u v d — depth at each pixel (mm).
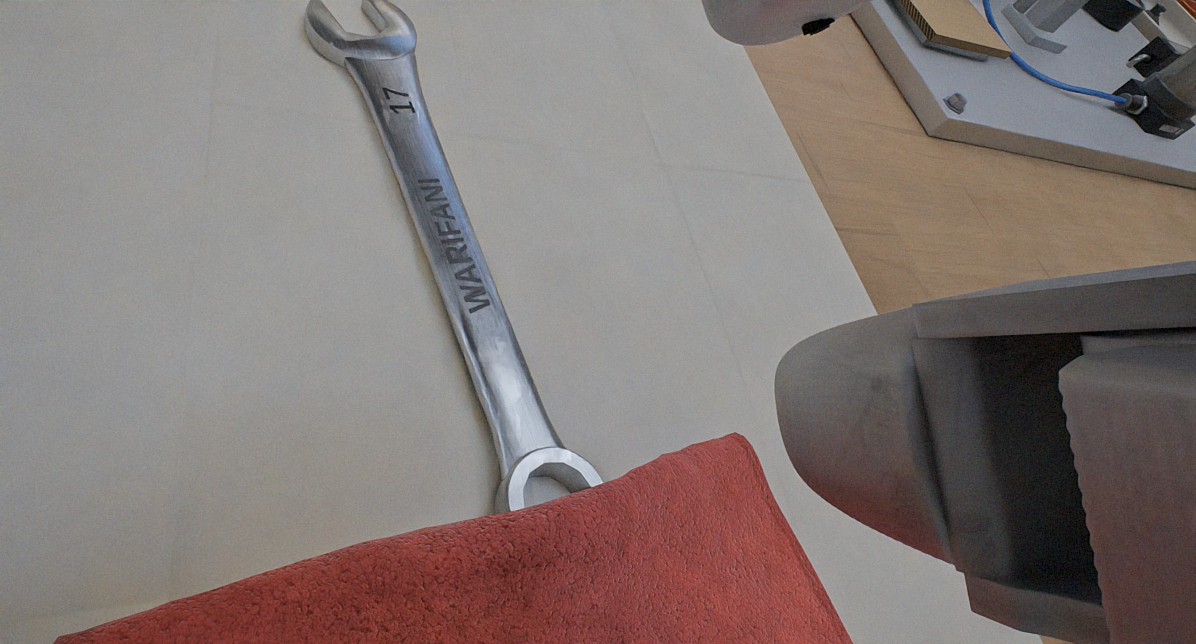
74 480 141
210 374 163
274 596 132
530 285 216
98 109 190
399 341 187
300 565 137
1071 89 471
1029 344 54
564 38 299
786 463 216
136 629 120
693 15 358
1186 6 793
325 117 221
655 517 167
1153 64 573
